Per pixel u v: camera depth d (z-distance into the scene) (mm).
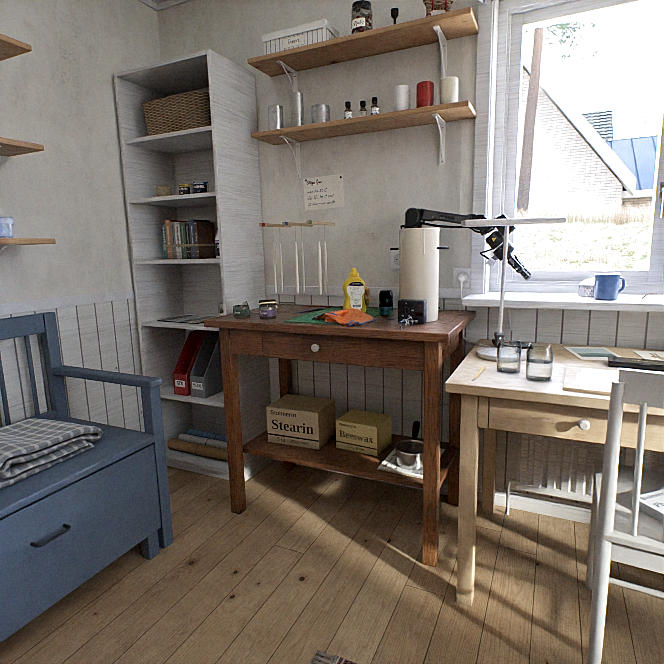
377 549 1807
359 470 1858
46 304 1989
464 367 1536
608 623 1431
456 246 1994
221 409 2693
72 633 1441
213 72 1990
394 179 2060
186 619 1486
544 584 1601
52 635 1436
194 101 2103
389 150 2048
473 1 1813
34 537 1361
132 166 2313
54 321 1959
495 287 2067
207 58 1974
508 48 1904
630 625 1422
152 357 2493
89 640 1414
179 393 2430
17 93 1845
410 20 1923
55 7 1963
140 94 2334
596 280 1686
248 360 2331
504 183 1993
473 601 1532
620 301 1636
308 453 2023
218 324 1880
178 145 2326
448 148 1942
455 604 1521
